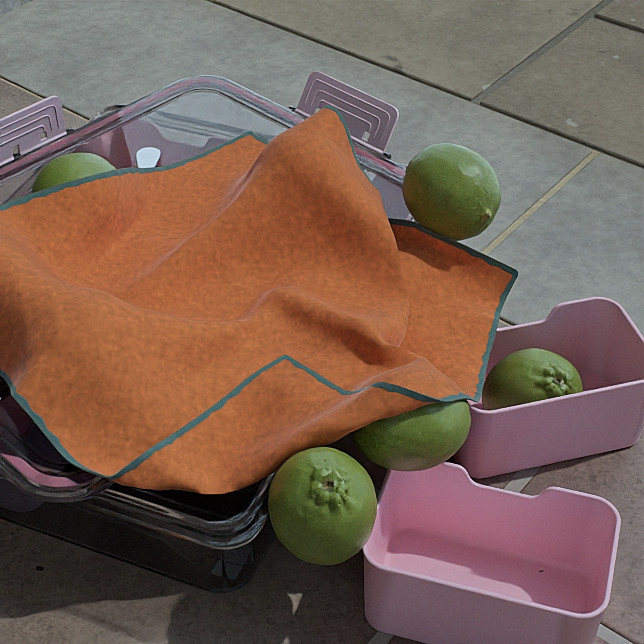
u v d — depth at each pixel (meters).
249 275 0.752
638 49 1.157
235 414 0.662
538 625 0.602
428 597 0.615
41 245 0.724
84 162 0.757
